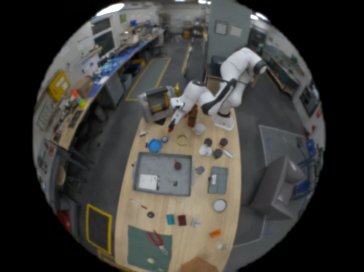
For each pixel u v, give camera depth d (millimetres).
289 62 2255
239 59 441
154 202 732
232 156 876
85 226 1071
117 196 1466
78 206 1253
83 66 1555
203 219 668
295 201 1186
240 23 1135
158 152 922
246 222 1232
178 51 3875
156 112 929
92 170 1638
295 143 1878
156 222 657
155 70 3044
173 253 521
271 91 2812
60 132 1138
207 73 1940
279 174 945
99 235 1048
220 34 1513
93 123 2136
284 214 663
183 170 849
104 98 2043
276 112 2341
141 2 1950
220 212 667
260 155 1784
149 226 637
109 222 1225
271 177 1080
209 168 857
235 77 501
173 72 2966
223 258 459
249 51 450
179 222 621
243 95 2556
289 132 2035
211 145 951
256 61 439
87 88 1421
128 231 597
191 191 775
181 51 3876
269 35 2757
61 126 1143
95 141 1810
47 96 842
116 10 1305
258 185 1522
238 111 2276
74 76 1412
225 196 746
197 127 988
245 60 435
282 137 1966
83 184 1489
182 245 562
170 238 591
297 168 908
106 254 827
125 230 600
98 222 1185
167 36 4887
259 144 1893
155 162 877
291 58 1869
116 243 520
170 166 863
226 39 1577
